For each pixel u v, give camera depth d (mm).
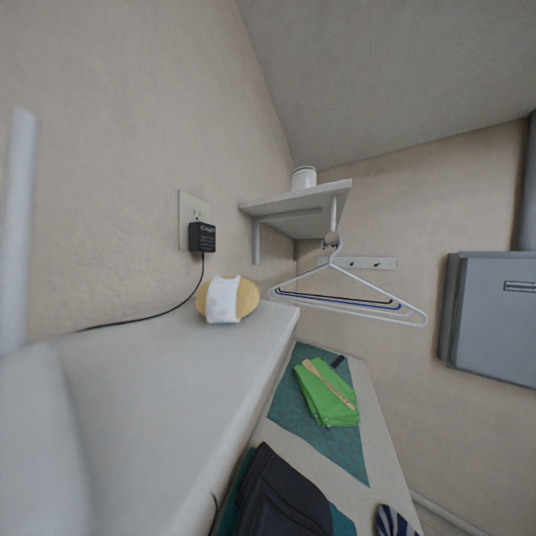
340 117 637
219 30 293
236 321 158
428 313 777
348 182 252
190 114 245
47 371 61
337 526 315
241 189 398
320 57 442
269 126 550
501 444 658
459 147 695
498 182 639
